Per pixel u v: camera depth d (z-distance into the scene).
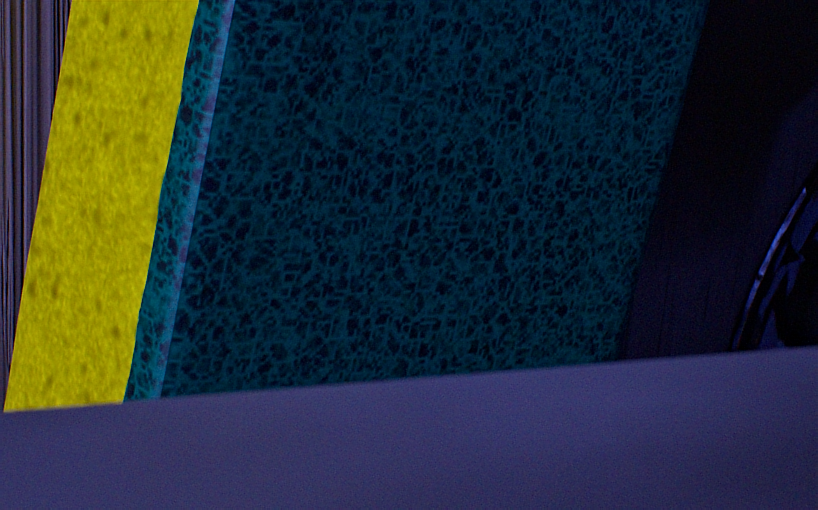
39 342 0.231
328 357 0.227
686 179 0.300
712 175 0.303
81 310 0.224
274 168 0.213
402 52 0.218
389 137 0.221
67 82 0.225
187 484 0.073
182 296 0.212
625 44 0.239
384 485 0.071
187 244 0.210
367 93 0.217
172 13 0.210
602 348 0.256
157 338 0.213
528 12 0.228
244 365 0.220
